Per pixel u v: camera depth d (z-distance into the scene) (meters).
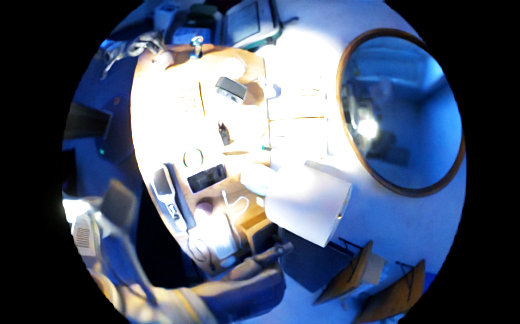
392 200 0.191
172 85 0.224
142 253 0.244
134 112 0.168
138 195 0.629
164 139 0.261
